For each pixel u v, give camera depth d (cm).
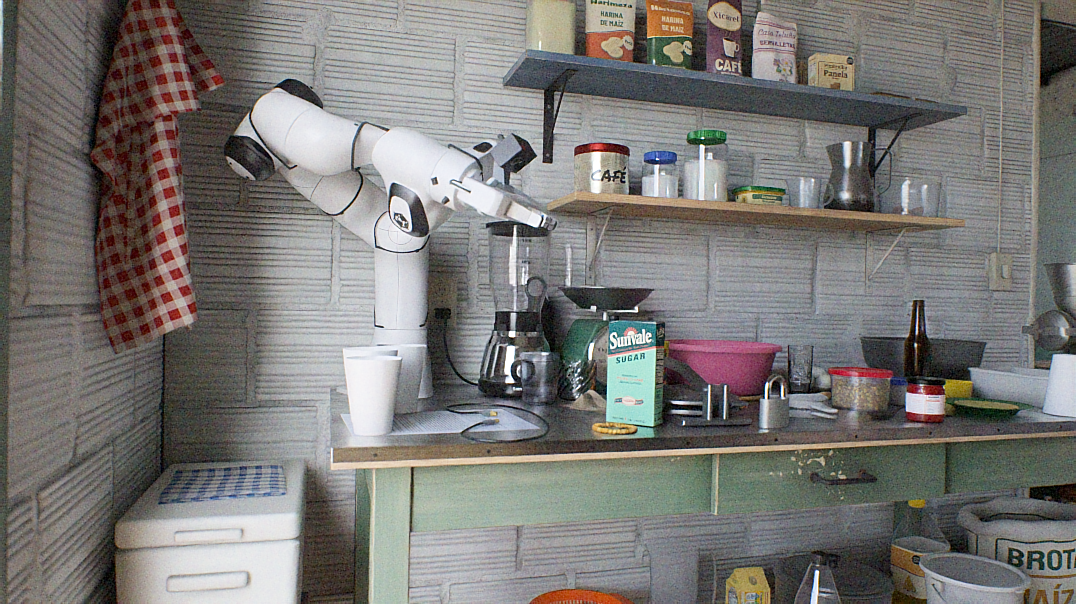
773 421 120.5
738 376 159.1
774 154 197.4
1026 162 222.8
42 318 87.9
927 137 211.3
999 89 219.3
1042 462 139.7
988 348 219.3
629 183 184.6
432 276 170.5
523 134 177.0
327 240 163.6
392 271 143.2
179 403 156.1
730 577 180.2
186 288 113.2
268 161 132.7
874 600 155.6
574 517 112.0
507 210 105.7
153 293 112.6
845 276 203.7
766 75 179.1
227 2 157.0
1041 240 399.0
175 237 112.7
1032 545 185.3
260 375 160.1
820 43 200.5
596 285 183.2
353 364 104.9
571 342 166.1
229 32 157.2
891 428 123.2
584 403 138.7
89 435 106.4
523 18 176.3
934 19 212.1
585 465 112.4
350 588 167.0
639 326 120.3
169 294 112.0
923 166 211.2
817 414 131.1
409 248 139.4
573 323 170.8
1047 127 396.4
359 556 159.1
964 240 215.9
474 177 111.3
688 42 173.9
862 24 203.9
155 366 147.8
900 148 209.1
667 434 112.9
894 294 208.6
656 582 188.1
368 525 159.6
